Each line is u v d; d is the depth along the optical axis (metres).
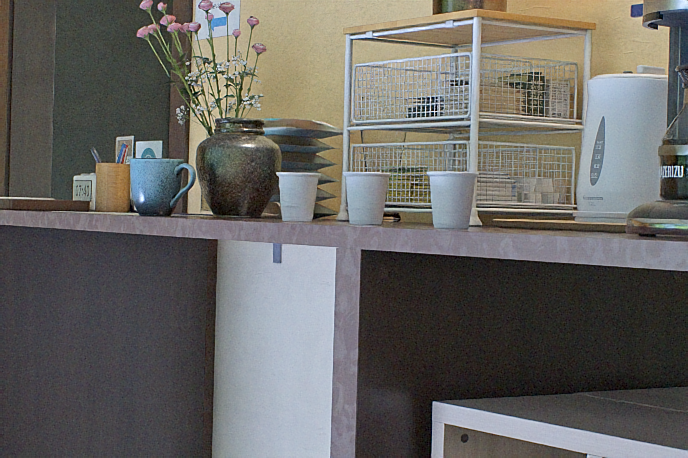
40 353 3.400
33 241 3.385
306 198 2.474
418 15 2.988
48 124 4.766
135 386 3.523
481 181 2.456
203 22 3.699
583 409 2.001
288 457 3.352
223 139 2.714
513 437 1.909
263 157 2.713
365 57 3.135
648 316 2.282
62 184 8.550
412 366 2.059
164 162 2.638
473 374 2.113
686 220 1.735
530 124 2.476
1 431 3.357
